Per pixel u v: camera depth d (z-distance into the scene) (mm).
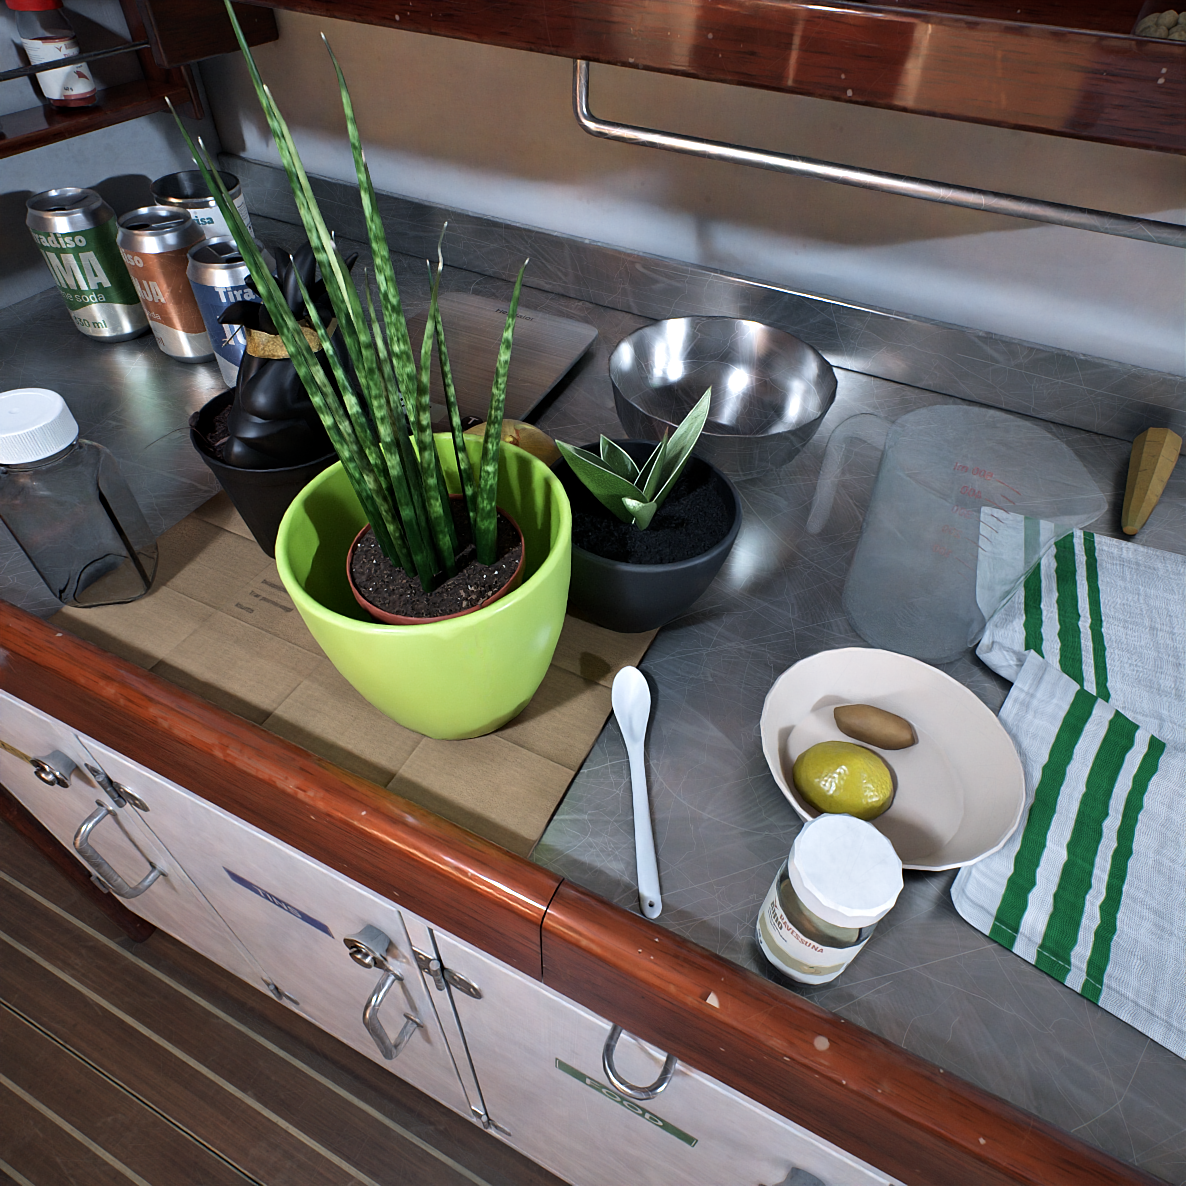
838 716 436
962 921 370
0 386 654
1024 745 440
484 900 340
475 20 445
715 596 514
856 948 311
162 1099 1089
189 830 614
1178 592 530
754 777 420
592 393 681
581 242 760
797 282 705
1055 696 453
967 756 419
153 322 660
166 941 1234
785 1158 462
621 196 726
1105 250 589
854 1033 300
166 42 676
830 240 670
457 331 712
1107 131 354
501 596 363
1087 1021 342
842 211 651
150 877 788
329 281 290
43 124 680
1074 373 640
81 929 1243
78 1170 1033
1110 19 422
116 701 399
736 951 357
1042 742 441
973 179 596
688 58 409
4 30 674
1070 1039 337
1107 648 493
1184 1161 309
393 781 406
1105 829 405
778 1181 504
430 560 364
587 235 766
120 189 808
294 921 665
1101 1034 339
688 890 376
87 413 632
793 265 697
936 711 435
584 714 440
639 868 378
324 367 442
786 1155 457
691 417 436
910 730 427
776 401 631
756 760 428
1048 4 428
